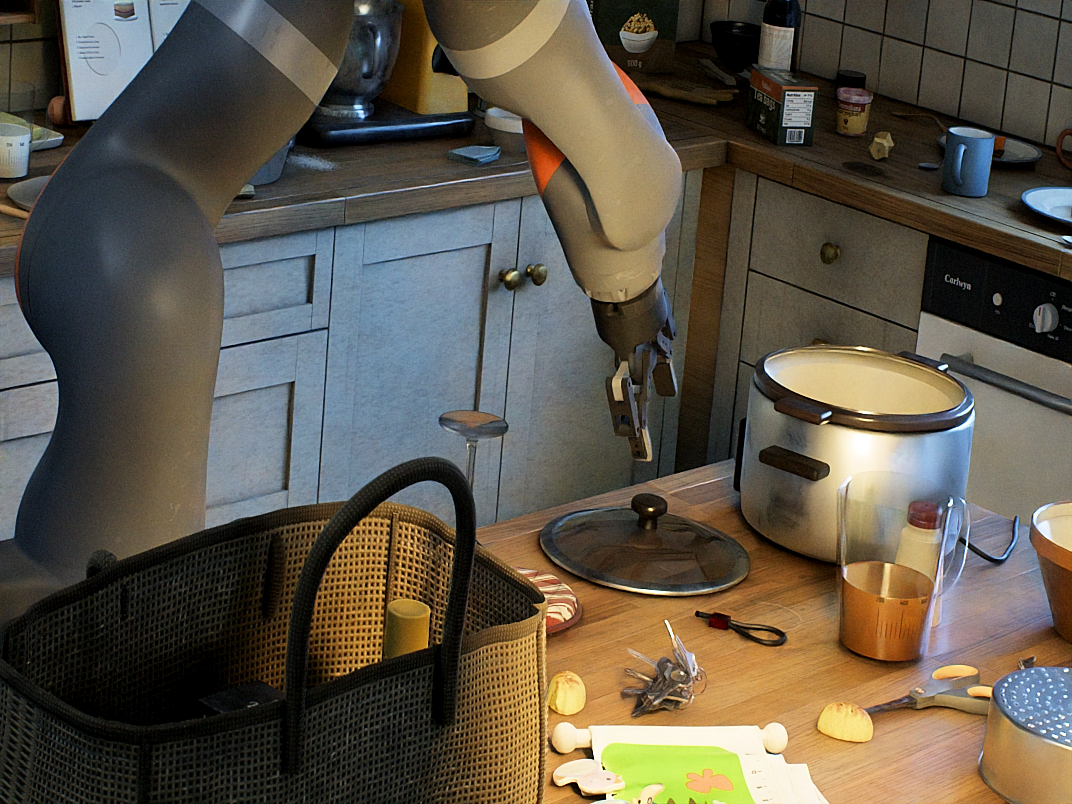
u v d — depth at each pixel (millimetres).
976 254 4756
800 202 5030
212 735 1795
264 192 4404
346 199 4437
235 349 4364
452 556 2098
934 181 4981
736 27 5661
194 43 2397
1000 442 4765
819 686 2850
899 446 3095
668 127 5149
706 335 5259
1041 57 5326
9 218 4106
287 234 4389
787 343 5091
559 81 2567
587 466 5068
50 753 1806
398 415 4676
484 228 4714
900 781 2663
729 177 5172
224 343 4344
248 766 1816
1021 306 4699
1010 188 4994
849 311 4979
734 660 2887
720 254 5210
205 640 2028
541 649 2006
